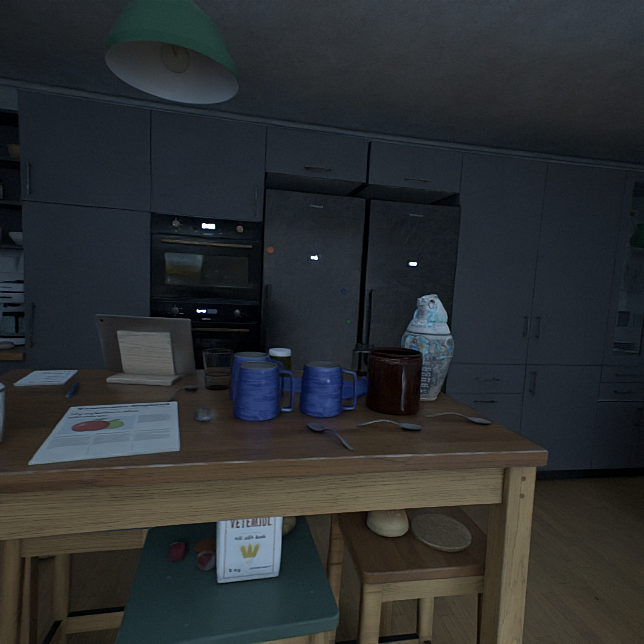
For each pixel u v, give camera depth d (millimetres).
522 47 1948
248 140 2338
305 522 1031
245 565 818
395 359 948
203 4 1758
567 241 2848
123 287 2284
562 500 2802
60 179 2172
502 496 830
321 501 751
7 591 988
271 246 2386
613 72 2140
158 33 788
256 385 869
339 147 2446
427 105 2582
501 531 831
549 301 2869
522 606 843
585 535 2418
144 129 2226
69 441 719
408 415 970
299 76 2302
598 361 3000
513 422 2911
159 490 689
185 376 1235
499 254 2754
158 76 1012
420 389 994
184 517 703
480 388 2830
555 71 2144
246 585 814
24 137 2122
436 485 796
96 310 2269
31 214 2162
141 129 2224
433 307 1064
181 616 736
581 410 3015
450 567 900
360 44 1973
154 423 822
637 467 3167
